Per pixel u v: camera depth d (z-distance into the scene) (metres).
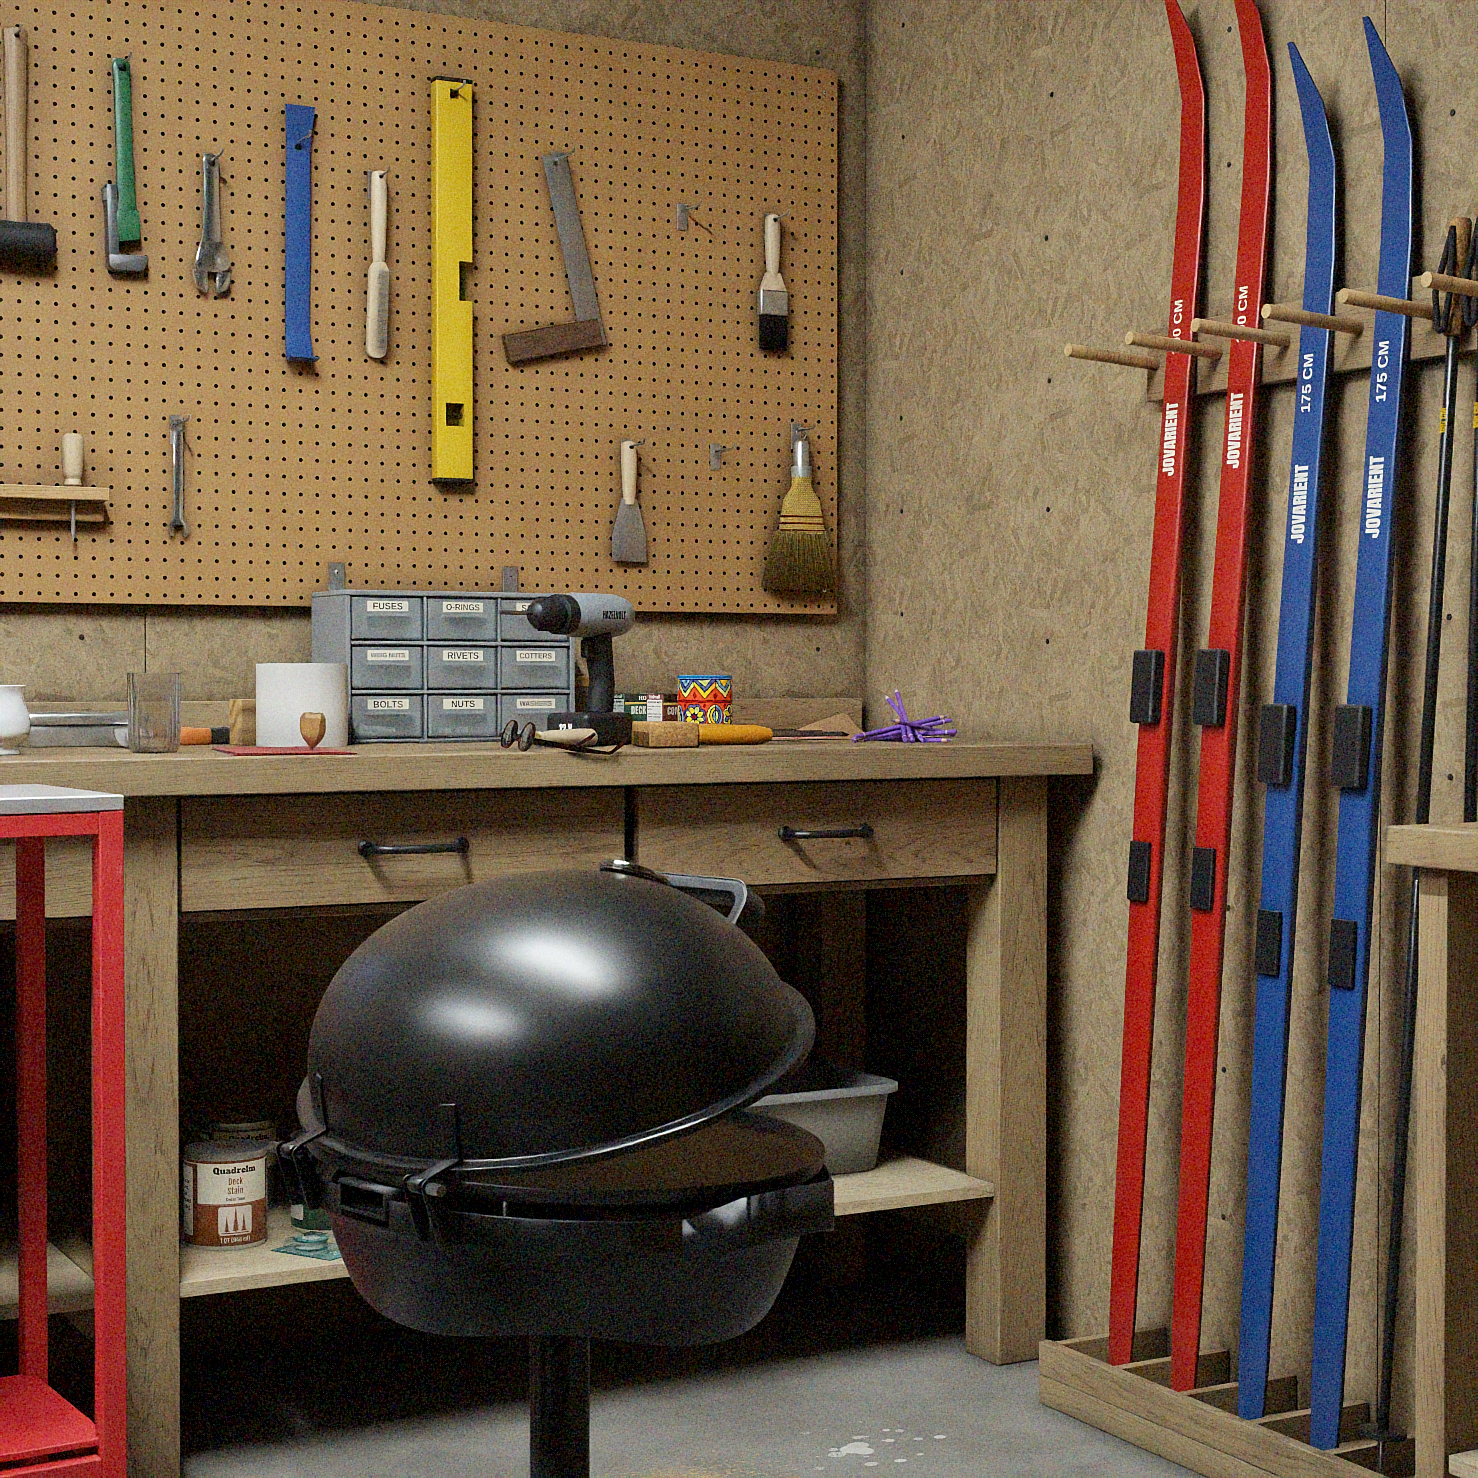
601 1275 1.467
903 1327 3.705
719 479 3.912
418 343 3.658
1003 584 3.724
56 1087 3.333
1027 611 3.669
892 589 4.002
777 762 3.242
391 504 3.643
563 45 3.764
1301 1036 3.146
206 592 3.509
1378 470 2.936
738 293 3.922
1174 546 3.268
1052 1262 3.630
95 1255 2.471
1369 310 2.993
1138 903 3.283
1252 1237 3.052
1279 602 3.174
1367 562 2.942
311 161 3.572
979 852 3.465
